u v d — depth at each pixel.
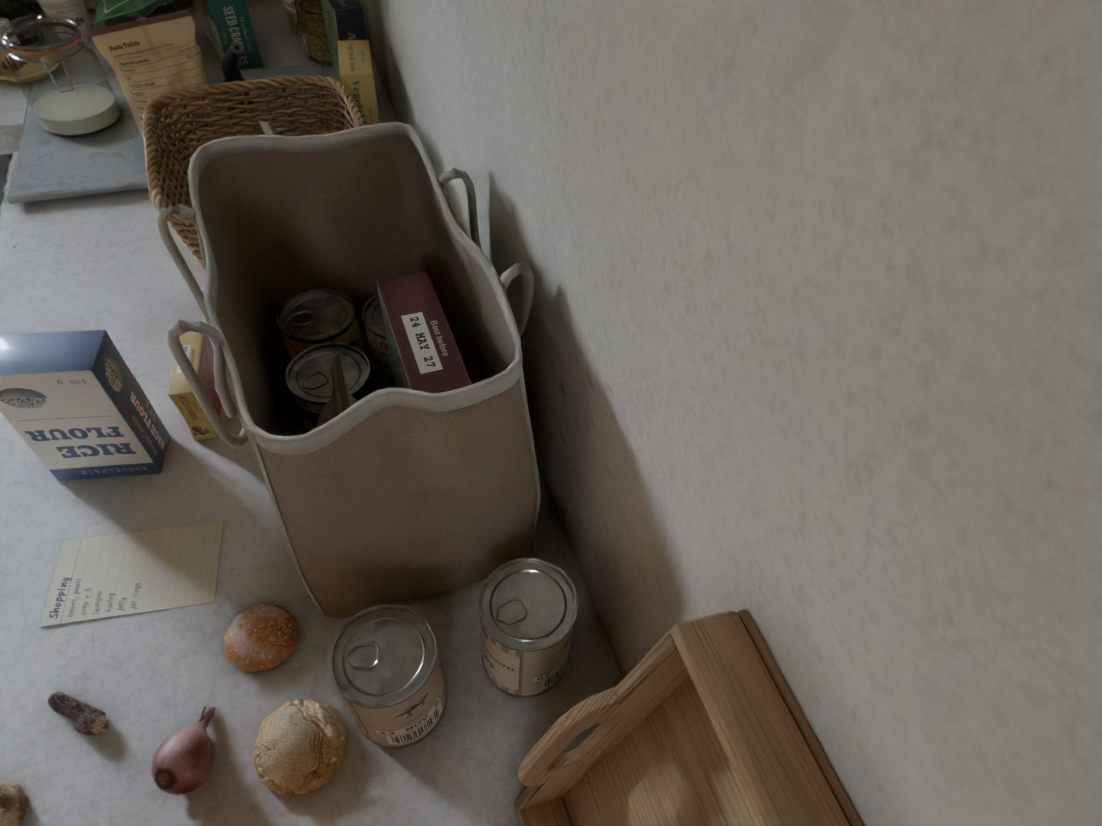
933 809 0.254
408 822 0.540
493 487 0.544
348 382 0.660
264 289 0.740
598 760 0.487
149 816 0.531
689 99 0.299
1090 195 0.154
